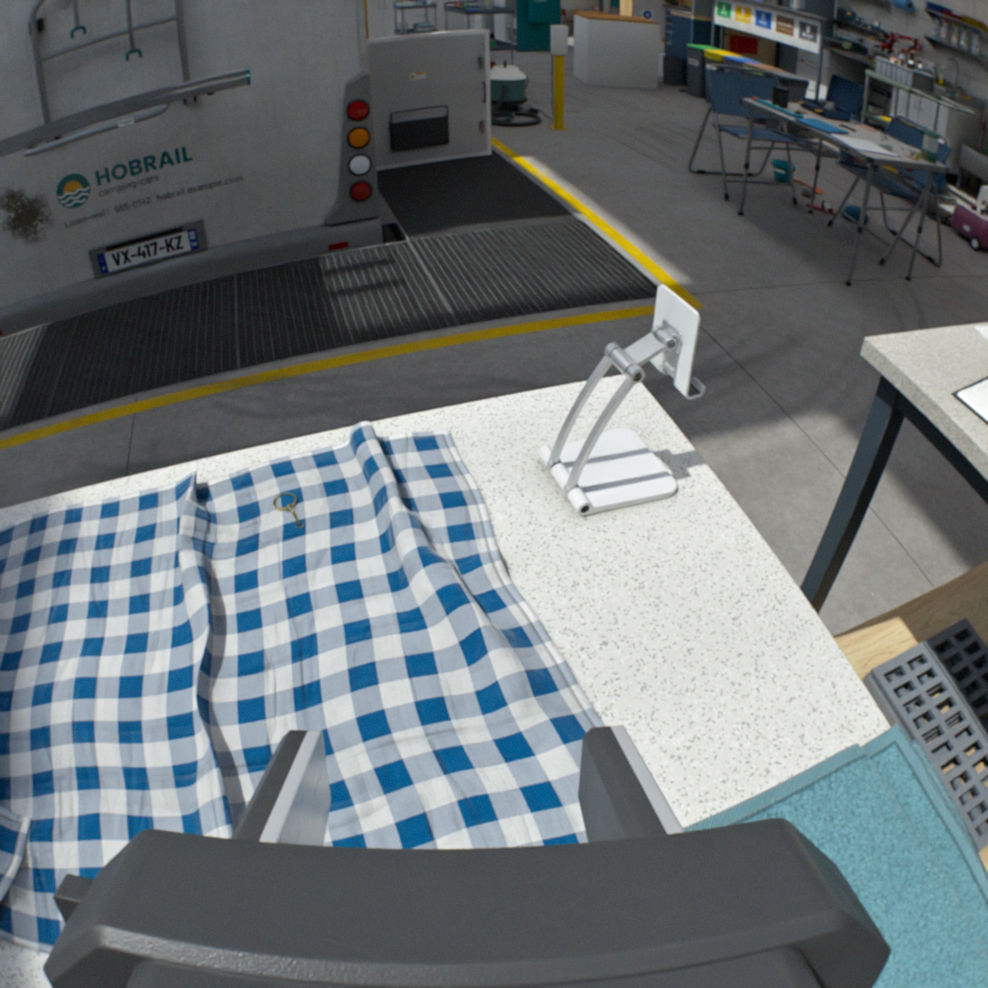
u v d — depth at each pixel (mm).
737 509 676
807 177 4355
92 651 563
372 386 2423
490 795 473
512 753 498
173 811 457
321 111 2956
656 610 591
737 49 6194
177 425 2309
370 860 84
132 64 2494
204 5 2422
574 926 71
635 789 120
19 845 413
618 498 680
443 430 772
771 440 2170
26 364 2721
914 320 2816
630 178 4053
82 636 575
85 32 2215
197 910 71
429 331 2680
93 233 2969
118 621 589
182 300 3015
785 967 61
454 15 9744
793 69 6249
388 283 2999
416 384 2423
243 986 62
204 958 64
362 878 80
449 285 2966
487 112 4168
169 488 715
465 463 735
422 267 3102
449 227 3446
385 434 773
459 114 4114
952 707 1150
